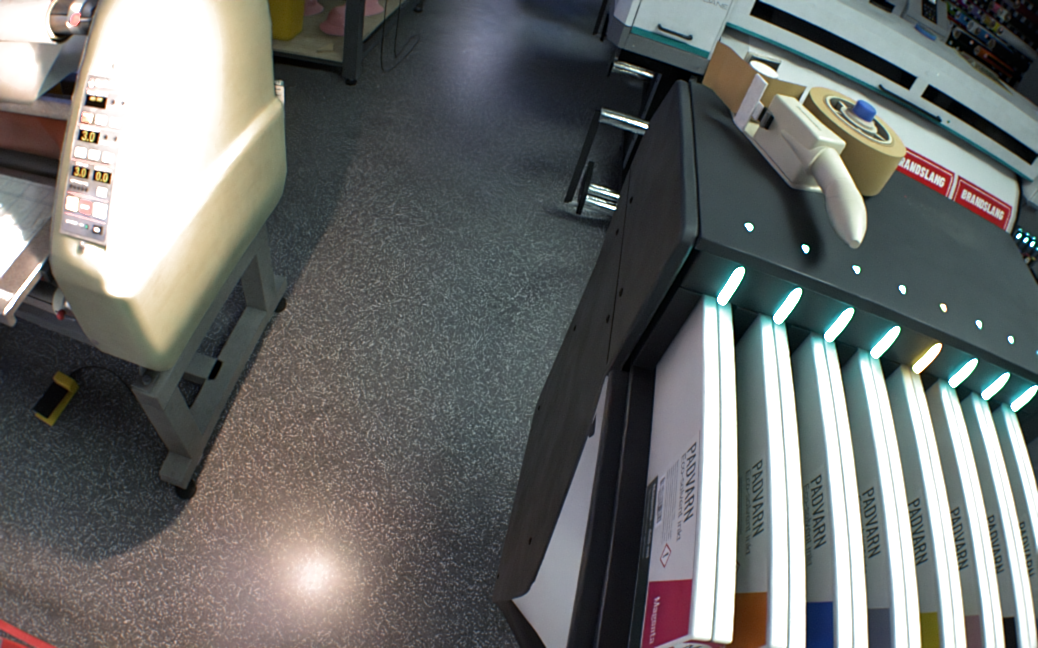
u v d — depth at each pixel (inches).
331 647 52.01
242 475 61.01
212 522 56.63
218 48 35.22
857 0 75.35
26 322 63.83
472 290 86.49
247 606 52.19
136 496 55.54
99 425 59.07
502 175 105.77
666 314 17.82
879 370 17.08
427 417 71.75
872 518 14.03
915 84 72.74
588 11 174.93
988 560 13.19
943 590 12.33
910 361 17.08
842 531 12.98
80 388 61.04
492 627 57.37
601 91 137.12
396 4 134.22
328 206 91.01
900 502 13.91
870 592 12.92
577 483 20.55
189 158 36.57
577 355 28.27
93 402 60.55
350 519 61.31
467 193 100.32
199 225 39.53
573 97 131.63
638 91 142.23
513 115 120.32
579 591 15.00
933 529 13.56
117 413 60.77
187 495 57.09
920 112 75.79
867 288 15.78
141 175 31.29
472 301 85.16
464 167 104.88
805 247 16.15
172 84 31.37
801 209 17.56
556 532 20.95
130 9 27.13
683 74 102.76
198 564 53.30
